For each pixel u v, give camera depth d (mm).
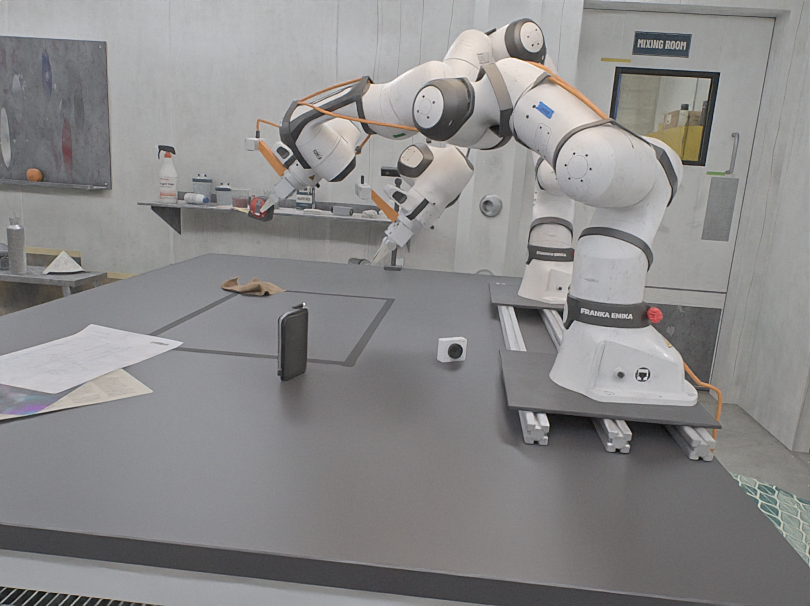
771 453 2935
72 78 3500
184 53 3433
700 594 560
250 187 3558
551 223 1626
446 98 1043
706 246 3574
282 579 582
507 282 2125
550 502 701
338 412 914
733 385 3561
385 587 575
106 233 3690
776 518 2341
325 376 1065
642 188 898
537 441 861
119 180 3615
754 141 3422
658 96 7231
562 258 1642
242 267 2064
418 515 656
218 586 601
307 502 667
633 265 925
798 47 3167
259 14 3356
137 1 3396
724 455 2877
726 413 3421
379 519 644
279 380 1030
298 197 3396
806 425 2946
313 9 3328
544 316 1584
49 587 618
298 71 3401
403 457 786
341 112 1261
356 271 2138
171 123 3517
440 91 1048
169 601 610
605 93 3448
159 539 586
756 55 3344
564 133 924
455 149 1355
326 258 3604
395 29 3314
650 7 3265
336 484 708
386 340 1312
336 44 3352
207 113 3491
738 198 3504
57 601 1692
